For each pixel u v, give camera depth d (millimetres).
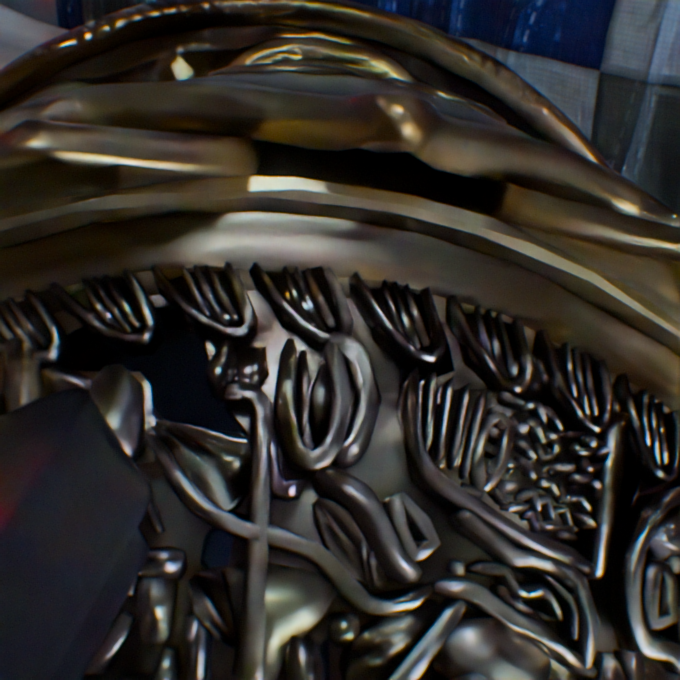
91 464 73
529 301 92
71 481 72
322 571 85
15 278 90
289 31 131
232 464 86
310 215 91
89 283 89
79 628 69
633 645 89
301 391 87
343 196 90
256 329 89
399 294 89
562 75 453
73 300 89
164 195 90
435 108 87
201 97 91
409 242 91
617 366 93
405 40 132
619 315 94
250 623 84
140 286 89
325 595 85
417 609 85
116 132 85
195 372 124
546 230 88
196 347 123
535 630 87
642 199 99
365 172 92
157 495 86
